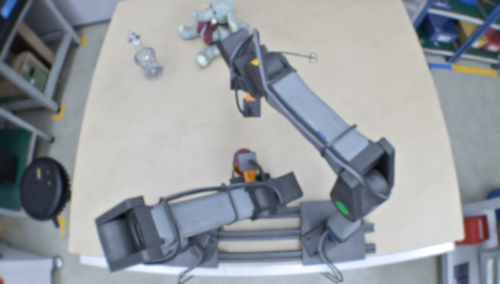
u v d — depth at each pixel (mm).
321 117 370
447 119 1673
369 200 365
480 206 1010
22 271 973
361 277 1350
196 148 838
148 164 820
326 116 370
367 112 884
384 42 989
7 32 1004
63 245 1370
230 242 747
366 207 366
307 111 377
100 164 817
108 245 328
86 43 1873
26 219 1407
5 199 1215
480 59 1748
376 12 1046
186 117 872
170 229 337
